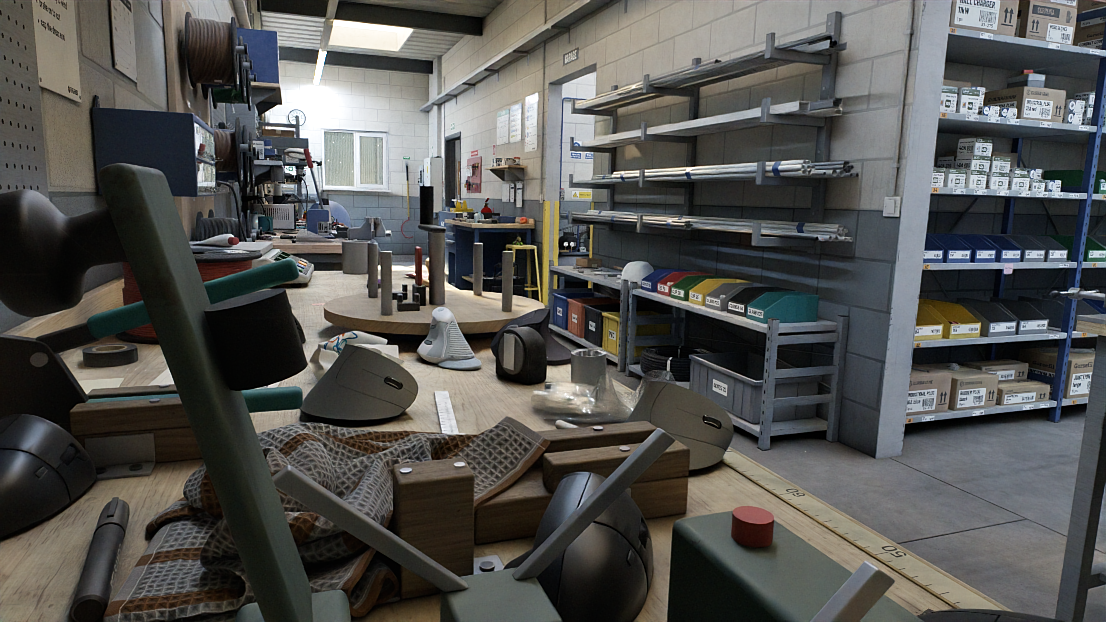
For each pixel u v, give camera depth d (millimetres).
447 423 706
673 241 4807
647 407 619
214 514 456
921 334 3381
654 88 4339
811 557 295
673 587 328
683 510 523
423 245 13468
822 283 3460
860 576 197
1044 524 2551
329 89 12448
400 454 538
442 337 975
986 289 4093
